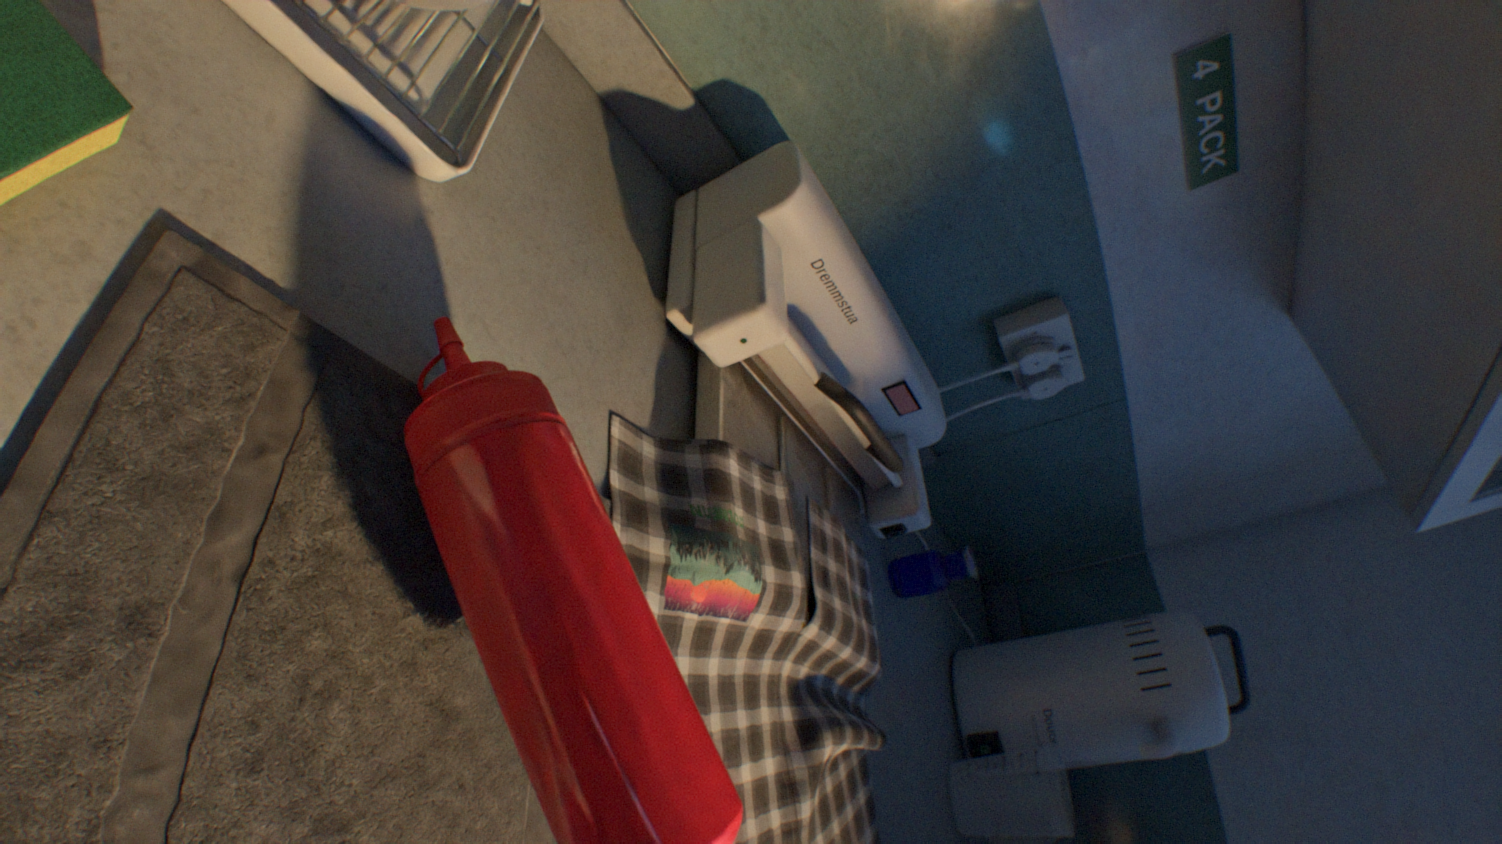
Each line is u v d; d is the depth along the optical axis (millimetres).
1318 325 639
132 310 201
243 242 249
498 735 273
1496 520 851
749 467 496
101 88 191
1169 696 761
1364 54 382
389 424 279
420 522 277
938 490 1109
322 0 316
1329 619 986
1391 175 408
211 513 206
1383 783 809
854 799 549
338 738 216
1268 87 496
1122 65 508
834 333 611
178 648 184
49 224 186
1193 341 771
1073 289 720
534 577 224
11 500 156
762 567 458
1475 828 683
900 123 579
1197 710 740
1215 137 543
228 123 256
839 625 537
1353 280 528
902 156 607
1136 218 635
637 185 575
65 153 184
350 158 309
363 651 236
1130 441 954
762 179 535
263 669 204
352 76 294
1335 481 1014
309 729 209
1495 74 260
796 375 563
